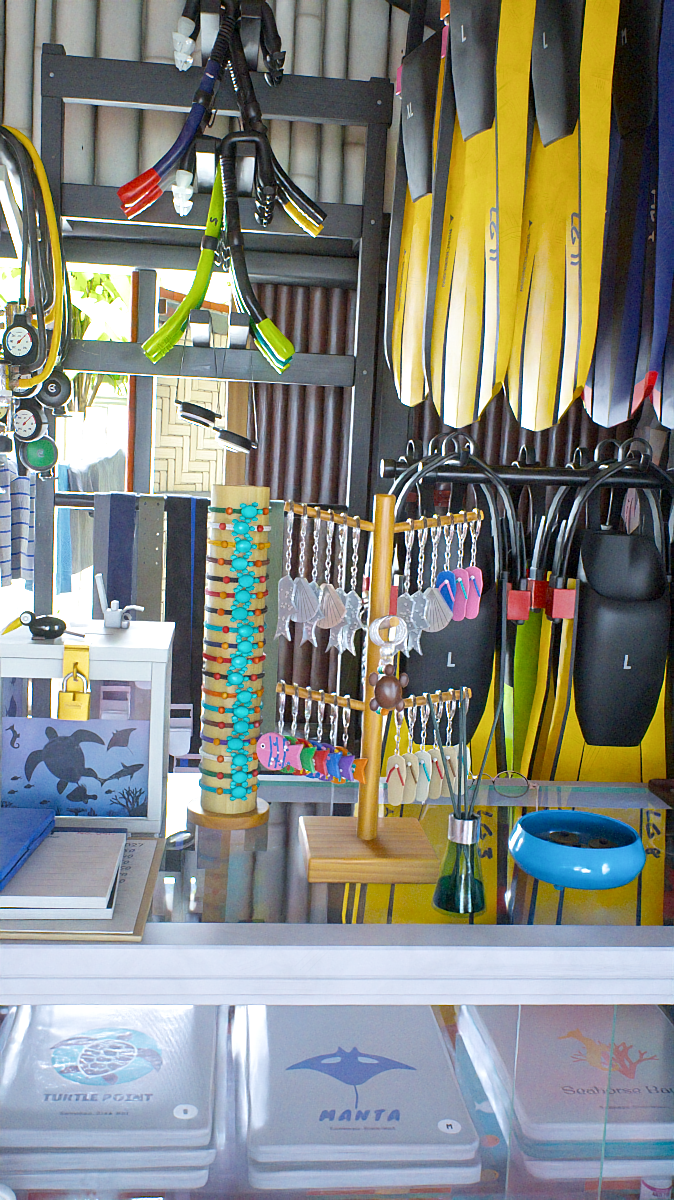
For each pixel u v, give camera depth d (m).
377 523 0.926
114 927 0.796
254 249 2.474
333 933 0.818
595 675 1.339
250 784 1.048
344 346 2.650
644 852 0.932
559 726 1.352
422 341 1.426
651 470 1.336
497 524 1.406
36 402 2.019
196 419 2.039
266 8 1.998
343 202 2.528
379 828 0.990
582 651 1.340
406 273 1.631
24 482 3.730
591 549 1.380
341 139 2.502
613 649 1.330
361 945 0.800
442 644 1.307
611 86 1.256
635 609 1.321
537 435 2.672
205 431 2.889
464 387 1.332
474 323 1.311
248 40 2.033
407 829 0.991
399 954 0.800
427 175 1.538
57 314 1.825
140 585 2.269
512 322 1.245
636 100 1.303
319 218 2.054
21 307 1.891
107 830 0.944
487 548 1.356
